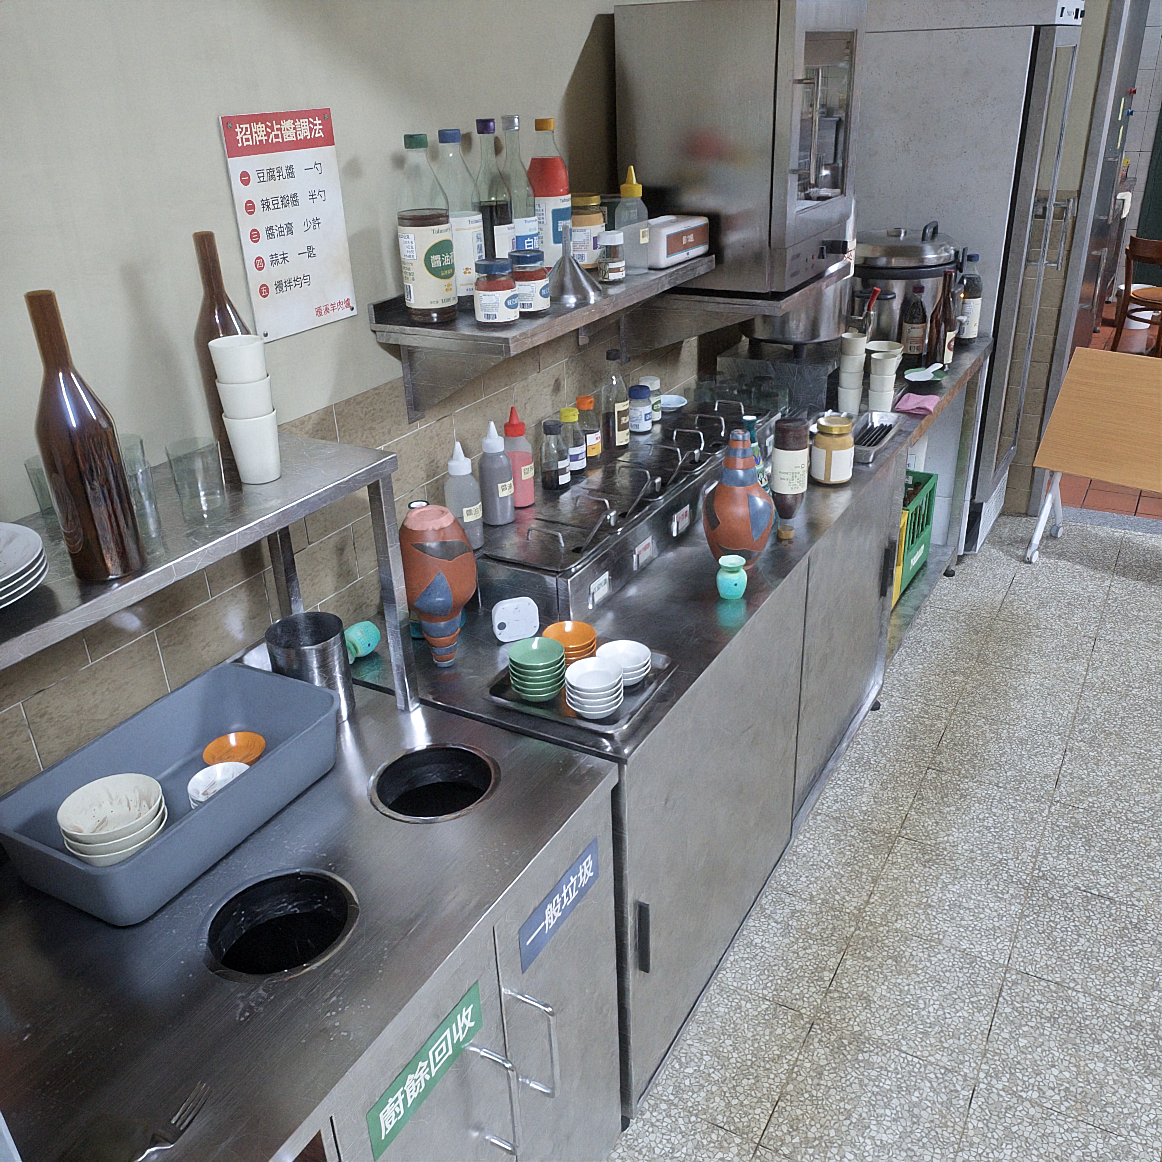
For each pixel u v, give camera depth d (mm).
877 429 2595
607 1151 1747
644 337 2447
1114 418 3686
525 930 1317
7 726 1282
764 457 2456
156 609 1444
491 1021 1286
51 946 1173
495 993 1280
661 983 1791
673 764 1636
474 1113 1294
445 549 1559
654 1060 1839
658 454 2239
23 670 1287
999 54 3134
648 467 2171
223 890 1244
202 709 1495
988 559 3927
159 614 1450
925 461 3748
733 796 1944
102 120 1238
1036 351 4017
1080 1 3360
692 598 1871
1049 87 3133
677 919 1799
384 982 1111
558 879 1374
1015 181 3259
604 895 1521
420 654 1726
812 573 2186
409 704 1565
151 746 1425
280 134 1465
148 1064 1028
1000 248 3348
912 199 3415
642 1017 1740
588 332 2292
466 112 1816
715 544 1930
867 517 2513
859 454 2438
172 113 1317
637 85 2141
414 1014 1101
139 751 1409
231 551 1184
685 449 2263
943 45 3195
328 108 1532
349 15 1541
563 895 1396
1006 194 3277
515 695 1603
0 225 1158
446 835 1319
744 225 2152
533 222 1869
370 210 1657
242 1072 1017
